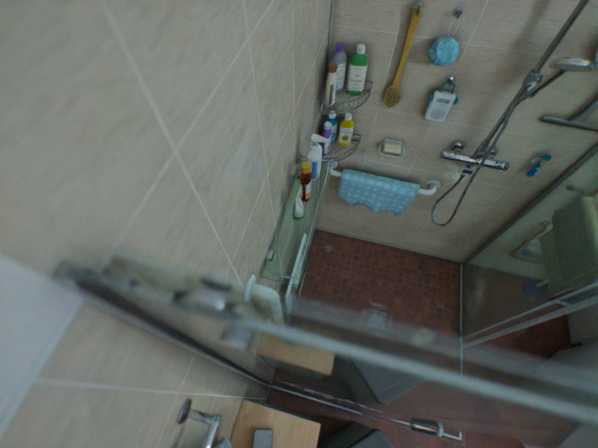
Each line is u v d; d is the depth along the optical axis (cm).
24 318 22.0
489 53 108.4
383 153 151.7
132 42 26.0
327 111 149.2
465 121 133.6
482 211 179.5
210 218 49.9
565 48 100.5
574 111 116.9
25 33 17.9
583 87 108.9
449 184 168.4
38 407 24.8
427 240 221.1
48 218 22.1
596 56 96.6
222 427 91.2
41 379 24.5
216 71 41.0
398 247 239.2
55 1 19.1
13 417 22.7
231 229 60.7
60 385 26.6
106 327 31.0
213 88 41.3
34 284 22.2
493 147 126.8
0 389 21.3
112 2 23.1
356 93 129.5
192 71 35.6
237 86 48.5
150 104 30.0
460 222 193.6
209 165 45.3
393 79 126.5
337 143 165.2
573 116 118.7
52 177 21.7
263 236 87.9
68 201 23.5
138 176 30.7
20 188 19.7
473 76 116.6
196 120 39.0
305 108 105.3
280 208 102.2
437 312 214.1
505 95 119.3
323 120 153.4
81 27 21.2
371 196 178.6
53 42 19.6
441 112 127.8
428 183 170.5
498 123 121.4
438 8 101.2
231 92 46.9
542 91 114.1
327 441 170.0
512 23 98.9
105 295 26.7
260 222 81.2
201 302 23.6
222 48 41.1
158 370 43.9
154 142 31.9
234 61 45.5
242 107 52.3
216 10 37.5
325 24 106.1
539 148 134.7
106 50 23.7
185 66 34.1
